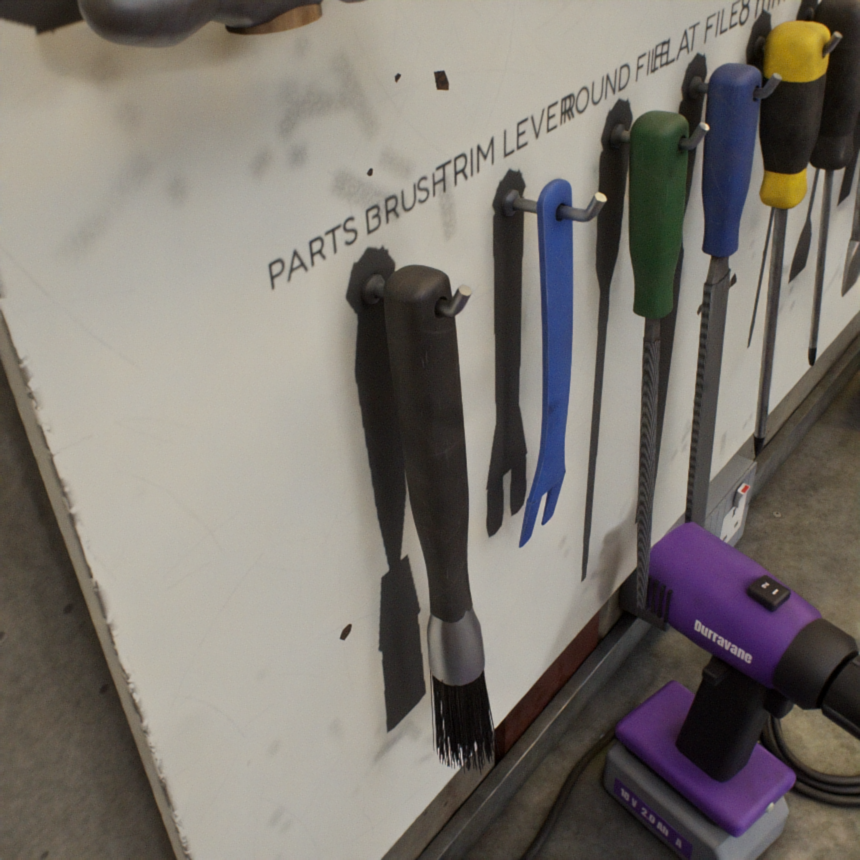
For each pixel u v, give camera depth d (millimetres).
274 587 410
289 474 391
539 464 501
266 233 335
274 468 382
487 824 775
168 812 413
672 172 480
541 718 811
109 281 292
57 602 370
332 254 365
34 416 291
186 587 367
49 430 295
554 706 819
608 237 530
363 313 390
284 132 325
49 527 354
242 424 359
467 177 412
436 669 475
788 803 787
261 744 444
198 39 287
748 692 643
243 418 359
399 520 467
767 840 740
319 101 332
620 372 607
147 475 332
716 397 650
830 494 1064
